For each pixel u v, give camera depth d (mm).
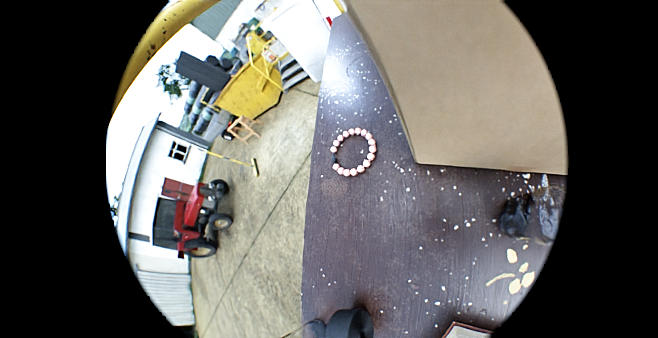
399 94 69
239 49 5813
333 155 222
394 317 111
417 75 55
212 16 3811
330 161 228
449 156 117
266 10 4228
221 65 9031
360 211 178
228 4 3555
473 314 72
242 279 2369
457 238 112
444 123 78
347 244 172
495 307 62
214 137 4672
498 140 69
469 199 118
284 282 1826
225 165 4653
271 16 1112
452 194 129
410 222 143
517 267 66
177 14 87
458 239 112
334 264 171
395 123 190
